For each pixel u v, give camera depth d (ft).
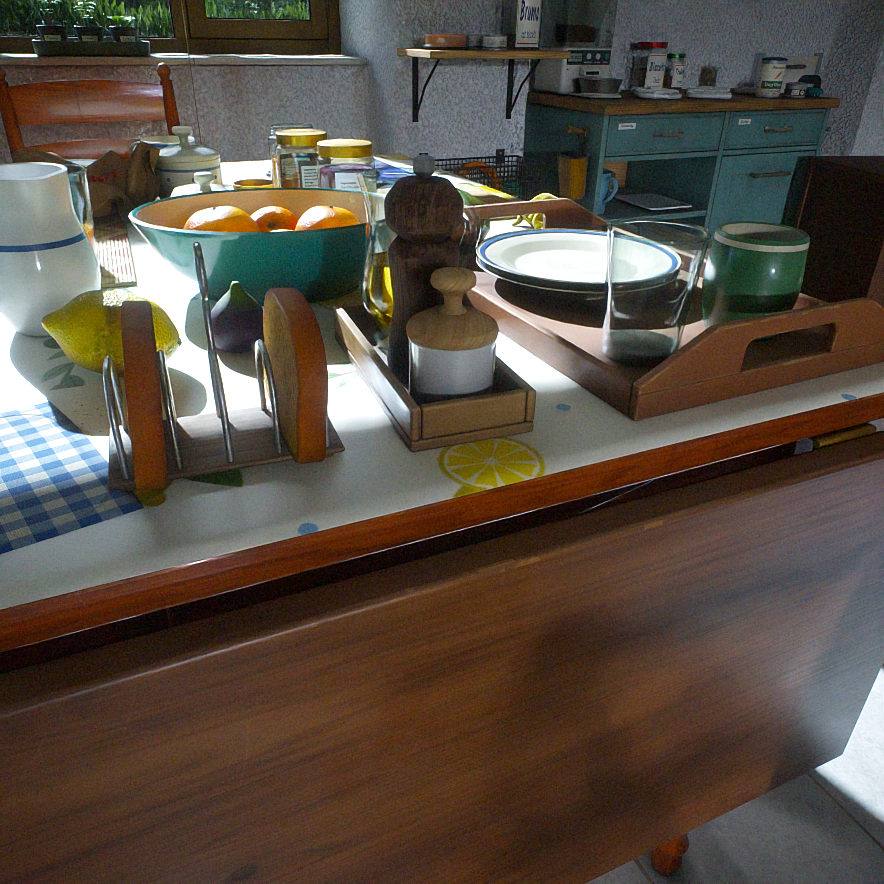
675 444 1.556
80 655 1.139
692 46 8.814
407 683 1.386
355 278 2.295
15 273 1.863
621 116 7.074
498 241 2.549
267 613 1.227
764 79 7.797
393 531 1.333
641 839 2.155
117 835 1.250
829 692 2.237
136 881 1.323
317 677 1.277
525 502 1.443
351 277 2.269
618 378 1.638
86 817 1.201
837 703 2.303
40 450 1.467
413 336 1.488
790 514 1.678
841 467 1.683
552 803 1.832
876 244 7.177
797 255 1.862
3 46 6.697
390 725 1.422
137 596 1.169
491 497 1.398
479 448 1.507
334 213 2.305
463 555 1.371
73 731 1.110
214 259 2.082
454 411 1.471
